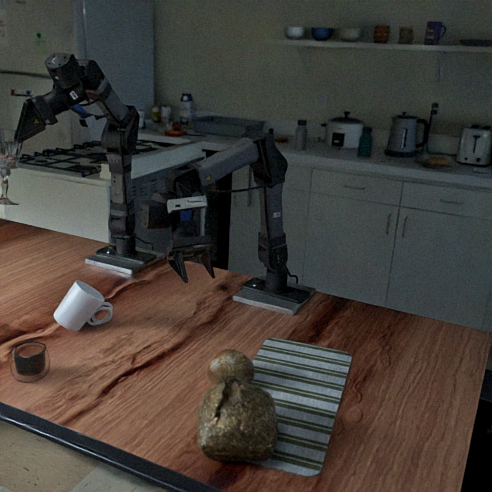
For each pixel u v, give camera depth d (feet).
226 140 11.524
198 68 13.174
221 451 3.204
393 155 10.602
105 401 3.751
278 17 12.041
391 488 3.153
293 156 10.476
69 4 11.037
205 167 4.531
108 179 7.973
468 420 3.773
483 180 9.178
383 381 4.147
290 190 10.756
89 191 7.991
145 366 4.169
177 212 4.560
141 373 4.080
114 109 5.343
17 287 5.358
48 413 3.611
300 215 10.806
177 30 13.149
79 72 4.736
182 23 13.046
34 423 3.621
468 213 9.473
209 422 3.263
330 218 10.556
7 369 4.058
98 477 6.704
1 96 12.457
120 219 5.857
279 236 5.124
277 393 3.915
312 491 3.095
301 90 12.244
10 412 3.698
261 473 3.200
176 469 3.196
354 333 4.819
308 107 12.277
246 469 3.223
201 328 4.762
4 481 6.600
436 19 10.762
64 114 11.834
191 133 12.176
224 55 12.805
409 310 10.375
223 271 5.979
